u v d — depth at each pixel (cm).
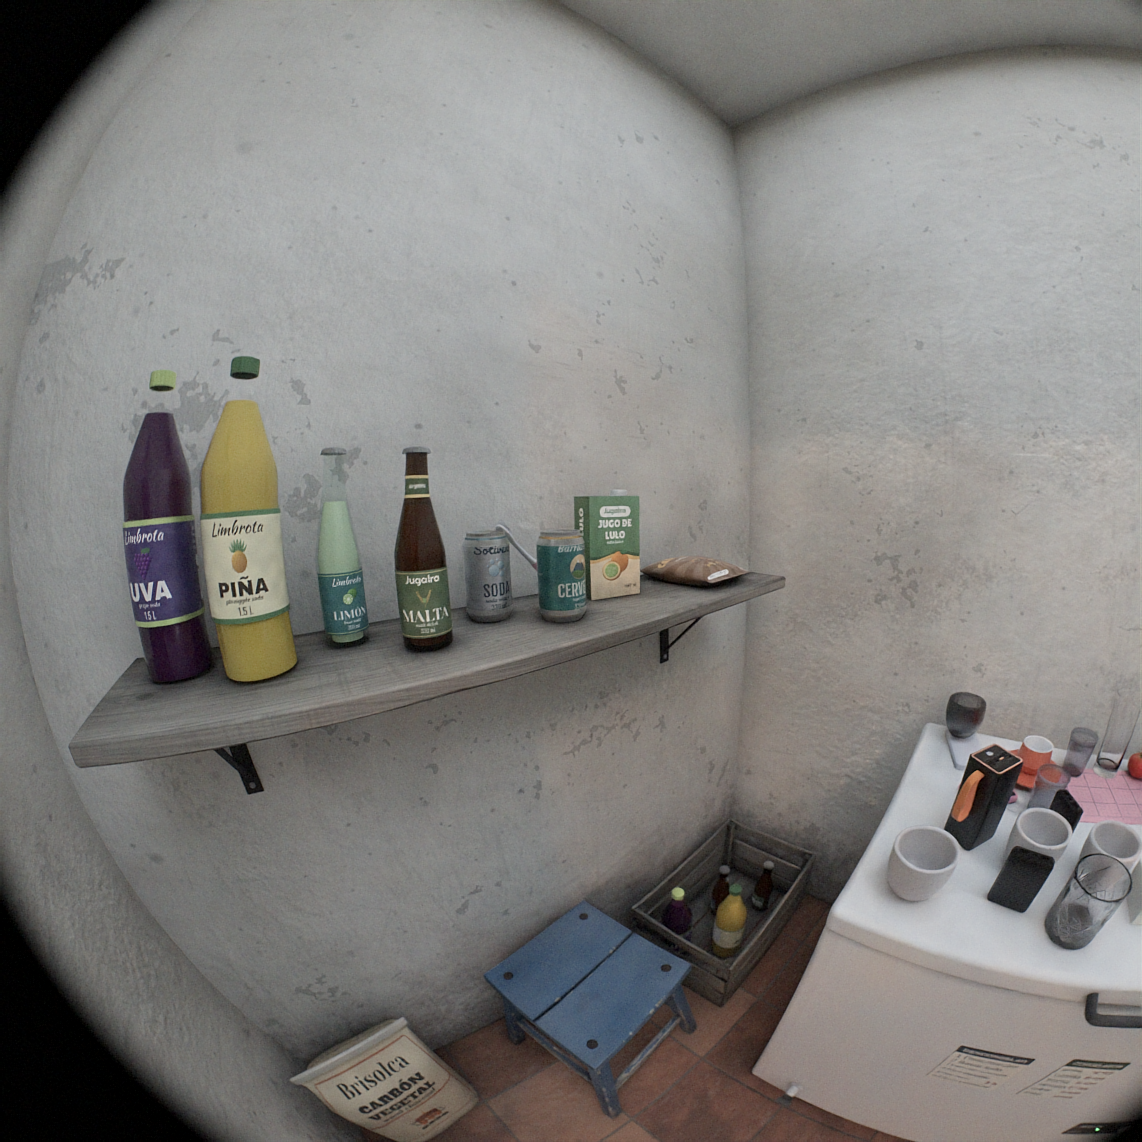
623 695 89.7
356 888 45.9
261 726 23.6
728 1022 66.7
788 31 57.6
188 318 26.9
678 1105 41.7
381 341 48.1
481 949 62.7
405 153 42.1
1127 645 53.5
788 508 112.1
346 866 45.4
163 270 21.7
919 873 33.9
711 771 120.3
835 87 75.7
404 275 48.3
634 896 99.1
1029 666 70.4
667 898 101.1
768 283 107.0
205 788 30.7
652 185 81.3
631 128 73.7
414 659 39.8
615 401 81.2
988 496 75.9
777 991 75.2
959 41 41.5
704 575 75.3
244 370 26.8
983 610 78.3
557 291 68.2
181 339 26.9
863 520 97.7
